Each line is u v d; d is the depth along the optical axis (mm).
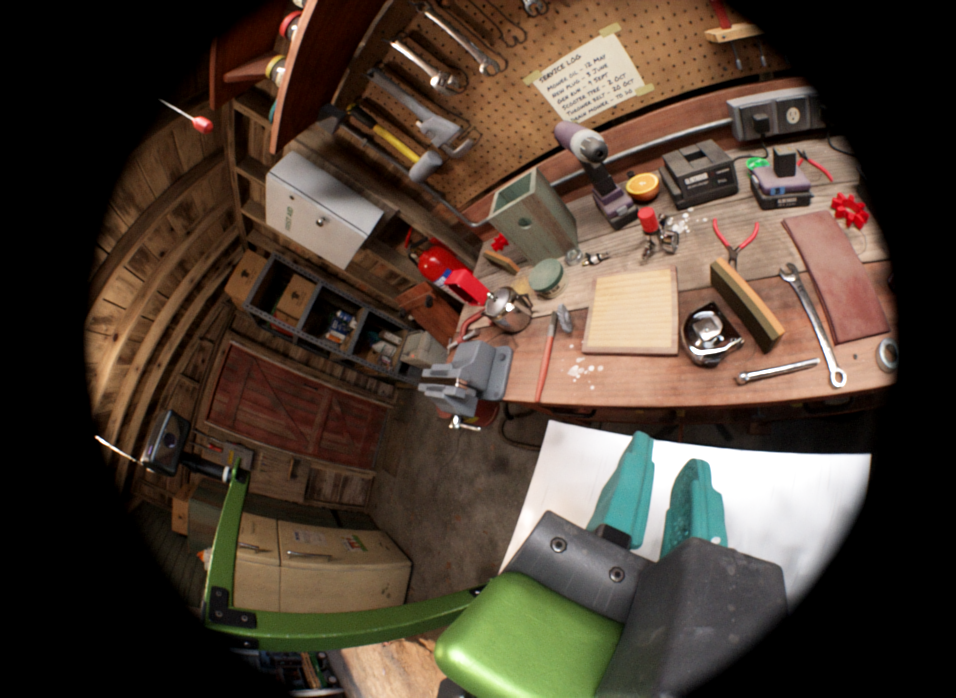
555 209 500
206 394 1309
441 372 503
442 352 1859
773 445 541
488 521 1327
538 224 507
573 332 473
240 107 357
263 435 1726
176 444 146
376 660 1079
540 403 466
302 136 553
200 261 912
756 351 225
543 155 637
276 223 752
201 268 922
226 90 202
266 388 1819
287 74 202
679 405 286
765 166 215
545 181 503
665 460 277
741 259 273
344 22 180
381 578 1272
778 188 196
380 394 2777
